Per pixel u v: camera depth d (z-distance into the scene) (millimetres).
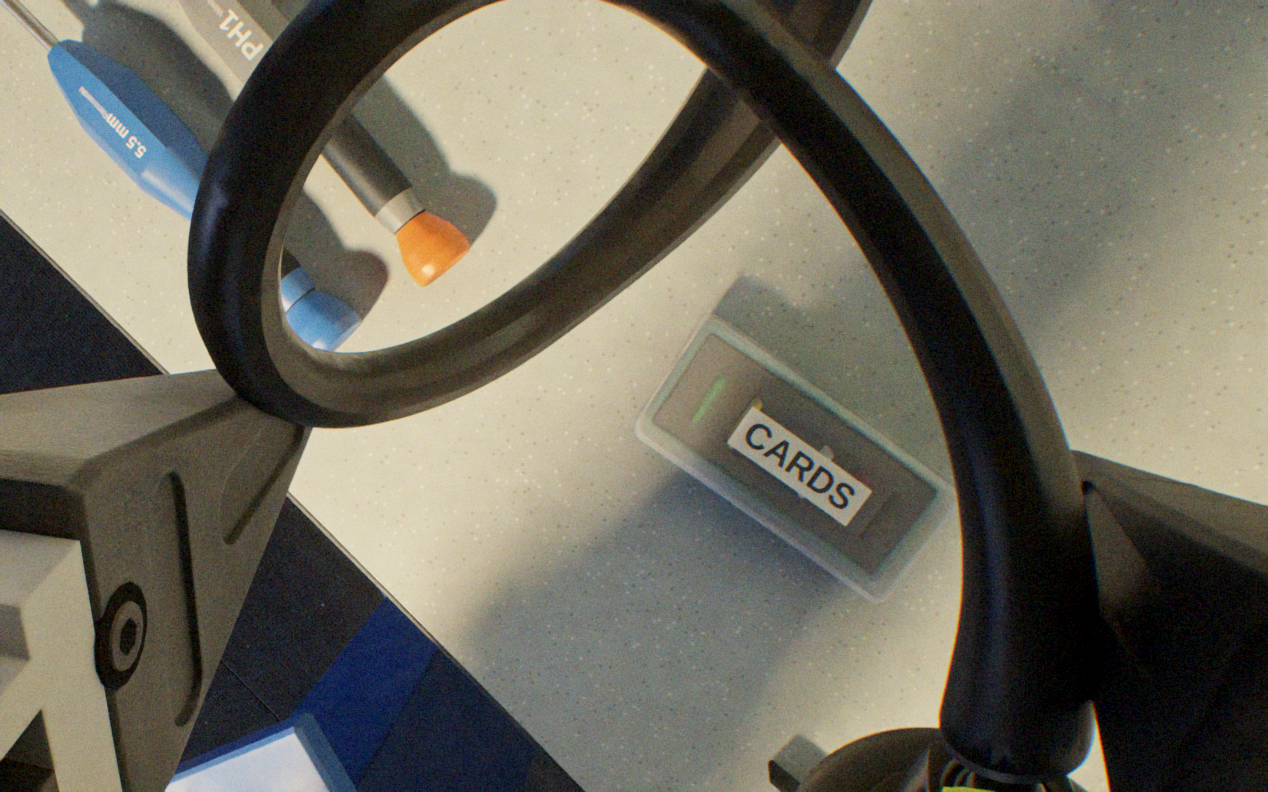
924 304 77
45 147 266
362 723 522
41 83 260
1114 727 74
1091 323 182
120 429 82
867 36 184
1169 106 166
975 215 186
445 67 221
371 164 223
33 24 245
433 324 241
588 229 110
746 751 240
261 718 1322
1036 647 78
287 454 114
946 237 75
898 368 202
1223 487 180
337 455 260
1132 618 75
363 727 514
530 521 245
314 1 72
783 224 203
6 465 72
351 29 70
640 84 206
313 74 72
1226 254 168
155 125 236
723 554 229
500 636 257
